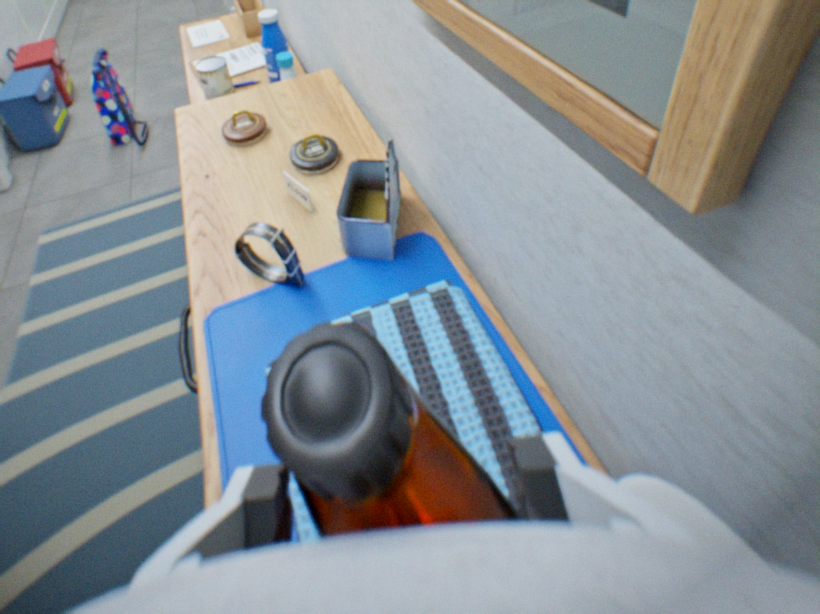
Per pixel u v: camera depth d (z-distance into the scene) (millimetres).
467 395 449
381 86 776
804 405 266
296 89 959
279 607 91
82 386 1530
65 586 1213
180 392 1477
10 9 3175
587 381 435
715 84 215
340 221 587
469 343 488
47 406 1498
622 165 322
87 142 2623
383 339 501
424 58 581
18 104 2465
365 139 805
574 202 382
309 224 668
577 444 431
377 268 596
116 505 1284
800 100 215
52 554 1253
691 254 288
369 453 103
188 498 1267
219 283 607
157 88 3016
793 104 217
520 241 481
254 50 1510
